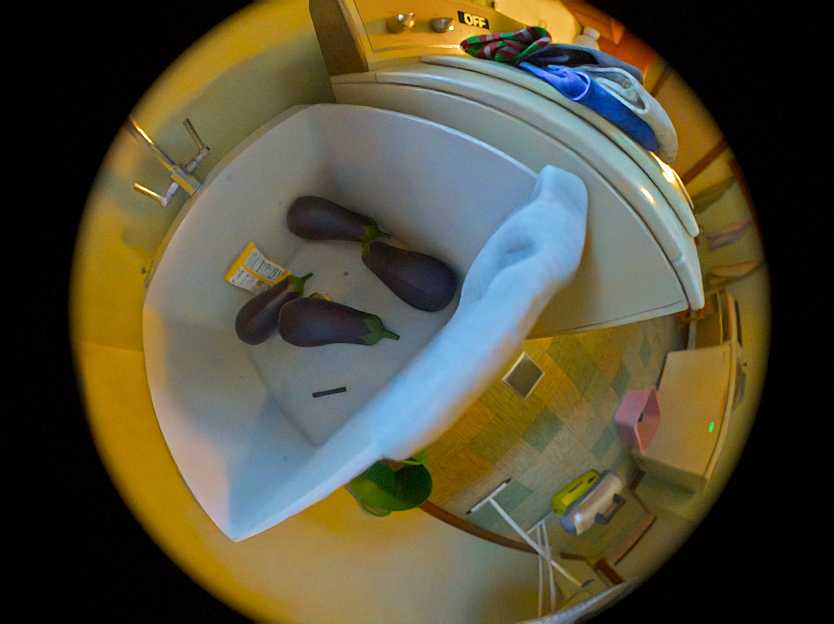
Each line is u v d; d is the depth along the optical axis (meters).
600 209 0.116
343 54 0.093
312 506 0.352
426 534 0.498
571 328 0.291
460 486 0.771
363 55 0.097
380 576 0.198
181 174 0.095
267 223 0.318
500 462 0.796
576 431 0.801
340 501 0.453
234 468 0.145
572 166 0.108
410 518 0.567
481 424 0.853
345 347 0.398
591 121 0.084
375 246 0.370
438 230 0.294
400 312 0.411
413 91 0.136
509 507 0.708
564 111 0.092
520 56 0.083
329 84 0.207
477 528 0.665
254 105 0.136
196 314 0.259
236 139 0.169
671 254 0.068
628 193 0.079
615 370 0.865
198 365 0.214
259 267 0.337
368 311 0.413
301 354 0.395
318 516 0.329
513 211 0.162
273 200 0.292
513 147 0.139
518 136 0.123
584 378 0.873
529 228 0.104
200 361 0.224
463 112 0.135
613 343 0.906
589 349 0.909
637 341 0.894
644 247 0.094
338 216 0.358
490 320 0.085
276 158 0.227
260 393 0.338
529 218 0.104
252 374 0.357
